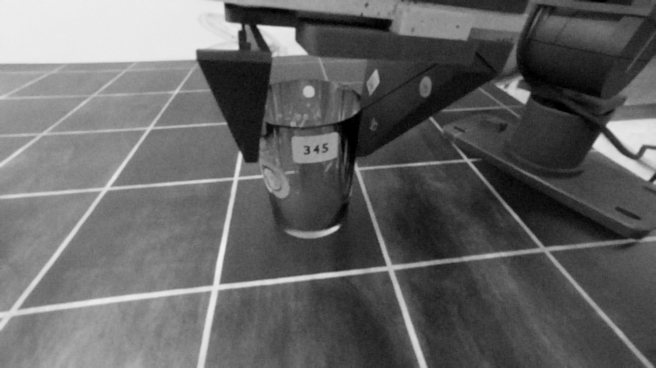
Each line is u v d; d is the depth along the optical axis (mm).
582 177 262
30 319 173
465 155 308
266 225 231
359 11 79
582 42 197
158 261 204
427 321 172
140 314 174
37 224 231
